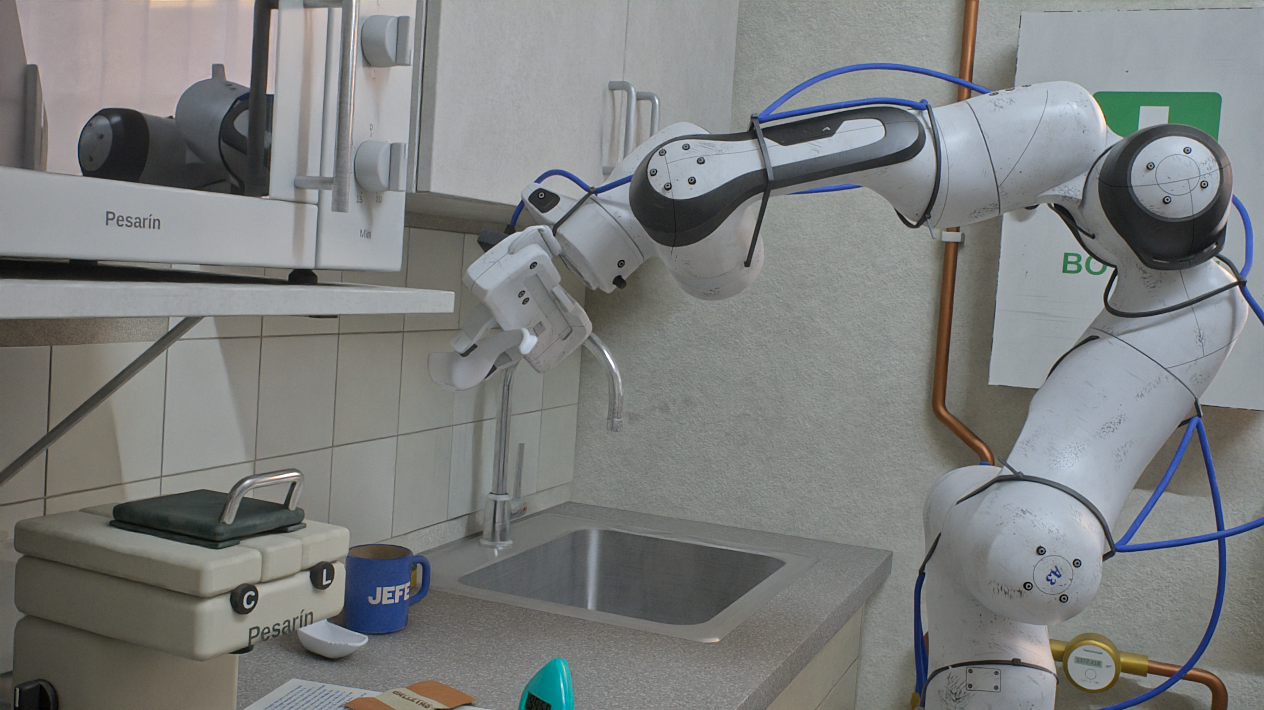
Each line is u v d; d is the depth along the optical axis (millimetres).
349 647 1290
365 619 1402
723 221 1034
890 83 2041
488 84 1265
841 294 2084
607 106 1543
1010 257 1819
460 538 1919
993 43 1974
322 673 1267
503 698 1231
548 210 1158
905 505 2051
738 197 1022
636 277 2233
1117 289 1056
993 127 1043
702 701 1262
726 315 2166
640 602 2033
